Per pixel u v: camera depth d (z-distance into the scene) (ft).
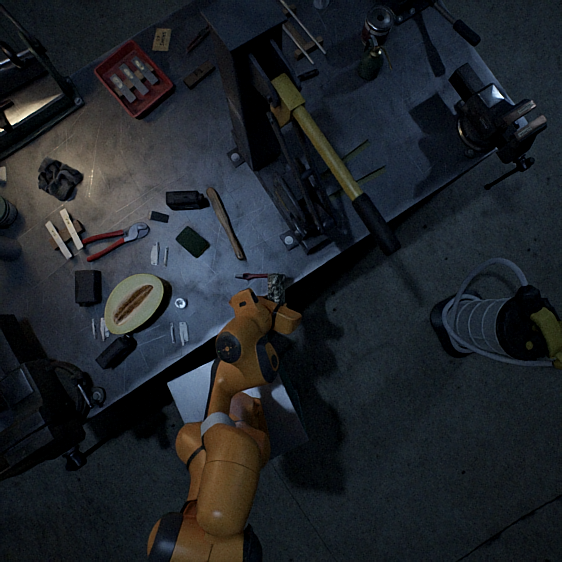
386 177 4.164
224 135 4.204
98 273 4.026
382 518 6.573
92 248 4.118
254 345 2.777
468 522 6.558
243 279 4.089
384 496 6.602
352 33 4.292
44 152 4.201
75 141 4.208
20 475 6.640
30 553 6.552
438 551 6.524
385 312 6.836
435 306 6.807
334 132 4.203
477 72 4.256
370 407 6.717
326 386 6.745
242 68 2.215
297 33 4.250
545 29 7.214
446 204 6.974
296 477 6.634
